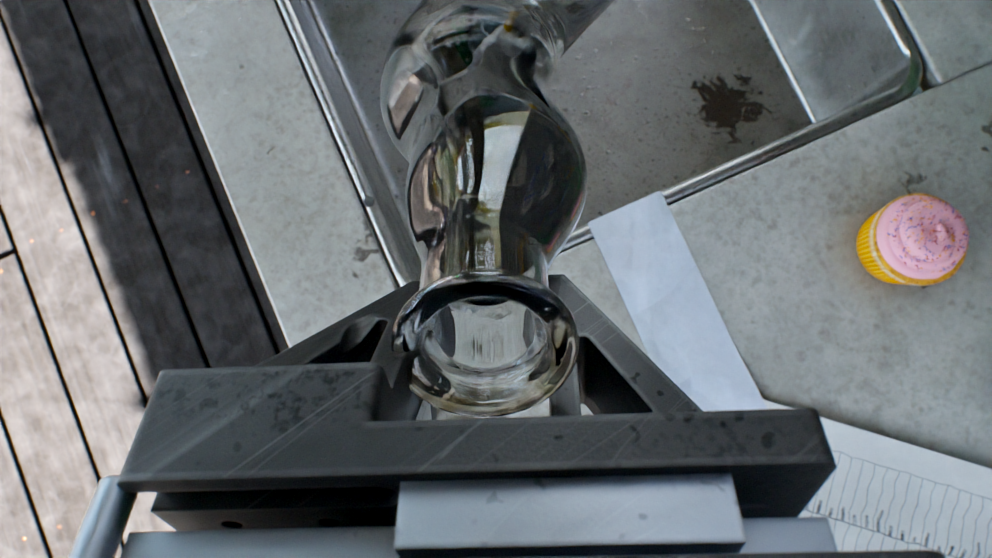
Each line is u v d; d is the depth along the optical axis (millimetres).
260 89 485
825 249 464
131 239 1399
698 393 453
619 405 121
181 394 87
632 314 462
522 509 77
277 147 480
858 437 446
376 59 638
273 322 1374
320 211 475
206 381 88
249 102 484
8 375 1375
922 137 471
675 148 622
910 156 470
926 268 416
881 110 478
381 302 123
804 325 459
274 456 81
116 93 1434
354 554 80
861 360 455
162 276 1389
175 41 491
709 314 460
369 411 84
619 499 77
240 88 486
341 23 642
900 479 445
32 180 1417
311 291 469
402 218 618
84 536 80
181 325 1378
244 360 1367
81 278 1393
